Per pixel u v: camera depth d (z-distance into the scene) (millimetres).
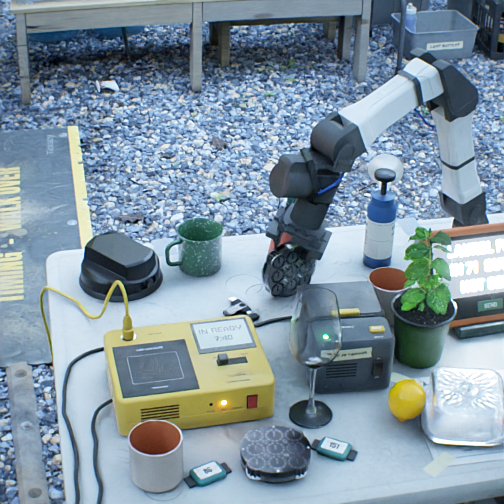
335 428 1703
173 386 1663
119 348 1739
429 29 5120
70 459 1625
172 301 1986
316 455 1650
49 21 4264
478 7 5360
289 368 1830
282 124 4335
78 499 1545
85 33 5139
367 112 1804
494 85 4748
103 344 1871
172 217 3691
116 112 4384
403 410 1680
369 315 1783
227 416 1691
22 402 2843
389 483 1601
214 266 2054
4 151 4060
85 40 5060
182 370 1696
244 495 1573
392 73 4806
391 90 1824
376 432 1697
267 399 1692
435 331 1783
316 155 1833
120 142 4168
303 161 1786
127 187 3874
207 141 4177
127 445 1657
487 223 2083
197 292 2013
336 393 1777
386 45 5100
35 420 2789
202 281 2044
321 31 5220
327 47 5040
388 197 2023
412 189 3906
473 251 1905
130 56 4894
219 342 1760
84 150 4103
